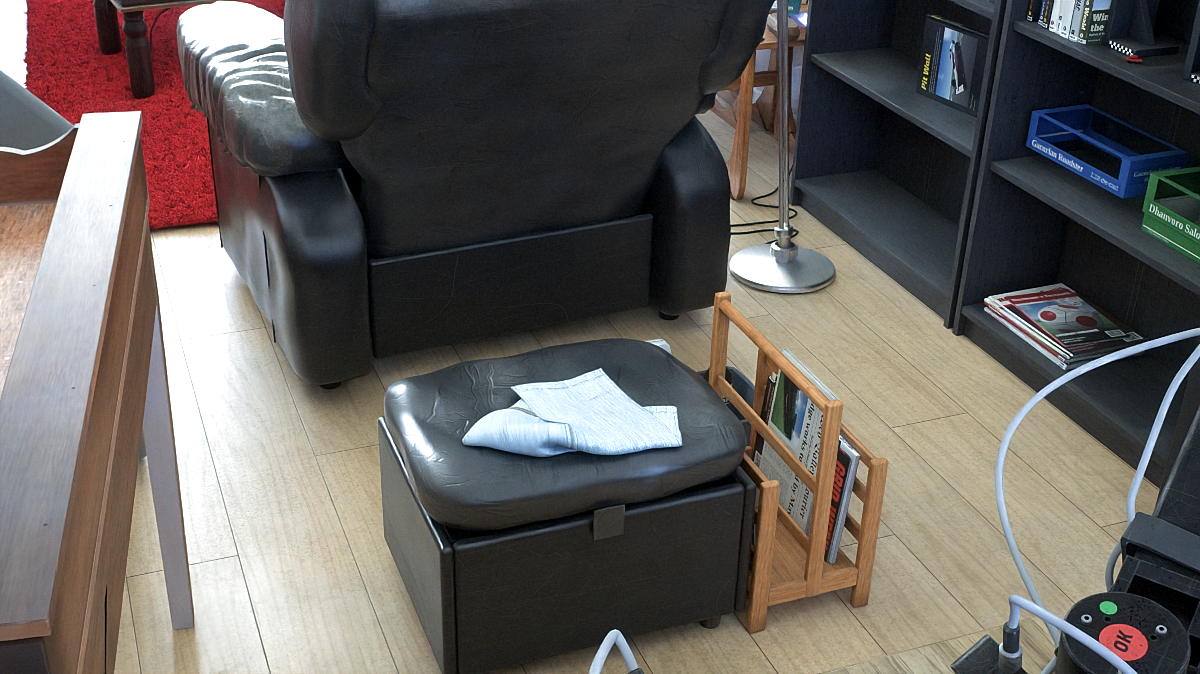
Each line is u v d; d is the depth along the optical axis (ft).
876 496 7.643
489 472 6.830
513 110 8.916
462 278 9.880
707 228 10.285
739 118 12.789
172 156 13.506
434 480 6.825
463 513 6.746
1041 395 2.868
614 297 10.531
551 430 6.899
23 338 4.528
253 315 10.900
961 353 10.693
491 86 8.708
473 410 7.386
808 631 7.813
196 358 10.287
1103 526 8.772
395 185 9.082
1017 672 2.242
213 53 9.686
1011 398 10.122
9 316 5.520
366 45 8.063
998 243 10.655
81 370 4.361
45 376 4.323
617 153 9.666
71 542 3.849
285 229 9.085
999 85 9.975
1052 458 9.439
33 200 6.472
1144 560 2.669
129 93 15.209
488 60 8.504
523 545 6.915
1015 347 10.260
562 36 8.619
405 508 7.415
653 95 9.360
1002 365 10.542
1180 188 8.831
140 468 9.023
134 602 7.863
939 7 11.942
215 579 8.061
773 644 7.709
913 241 11.847
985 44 10.824
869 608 8.004
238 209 10.491
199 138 13.901
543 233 10.027
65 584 3.709
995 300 10.634
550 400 7.471
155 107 14.667
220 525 8.514
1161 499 2.729
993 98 10.044
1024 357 10.179
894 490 9.052
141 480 8.906
